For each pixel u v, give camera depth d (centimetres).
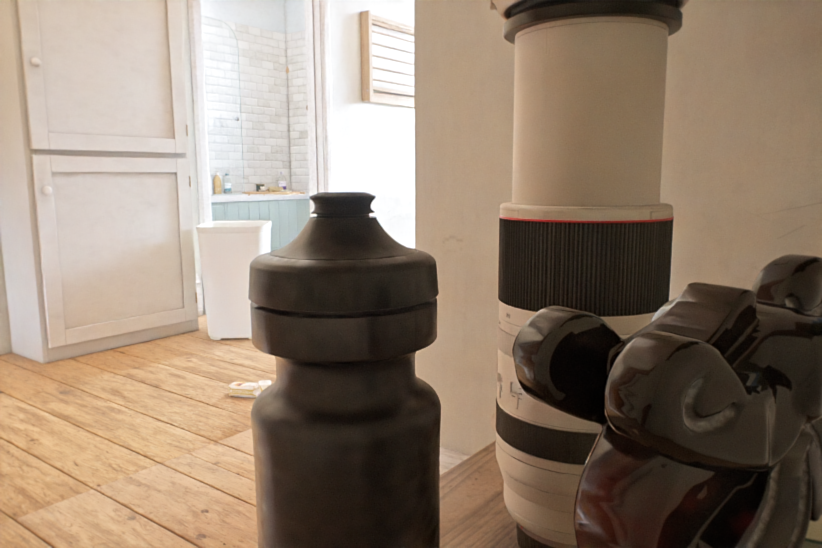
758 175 82.4
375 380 23.2
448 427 117.0
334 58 400.2
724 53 83.0
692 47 85.2
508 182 103.7
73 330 258.1
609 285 32.6
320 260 22.2
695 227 87.7
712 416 11.1
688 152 87.1
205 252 279.3
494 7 35.7
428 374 118.2
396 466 23.0
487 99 104.2
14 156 245.1
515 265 34.9
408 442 23.1
